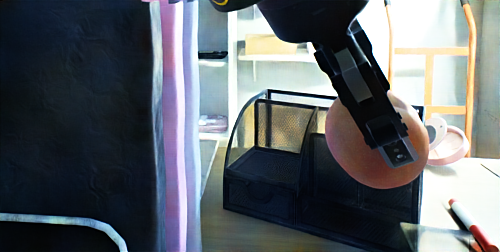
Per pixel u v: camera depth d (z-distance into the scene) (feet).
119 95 1.016
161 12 1.207
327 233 1.982
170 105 1.241
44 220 1.033
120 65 1.008
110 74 1.013
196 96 1.481
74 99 1.031
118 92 1.015
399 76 7.128
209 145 2.644
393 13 7.024
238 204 2.261
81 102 1.030
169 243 1.290
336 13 0.841
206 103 7.657
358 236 1.984
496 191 2.452
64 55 1.017
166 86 1.232
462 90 7.007
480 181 2.575
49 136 1.051
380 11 7.051
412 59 7.065
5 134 1.062
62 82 1.028
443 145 2.839
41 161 1.060
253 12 7.346
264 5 0.891
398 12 7.011
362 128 0.837
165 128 1.246
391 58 6.410
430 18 6.948
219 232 2.043
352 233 1.926
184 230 1.348
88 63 1.015
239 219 2.157
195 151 1.499
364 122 0.830
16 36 1.032
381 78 0.907
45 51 1.023
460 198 2.365
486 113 6.733
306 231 2.025
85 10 0.996
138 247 1.064
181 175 1.308
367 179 1.049
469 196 2.389
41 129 1.052
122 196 1.049
